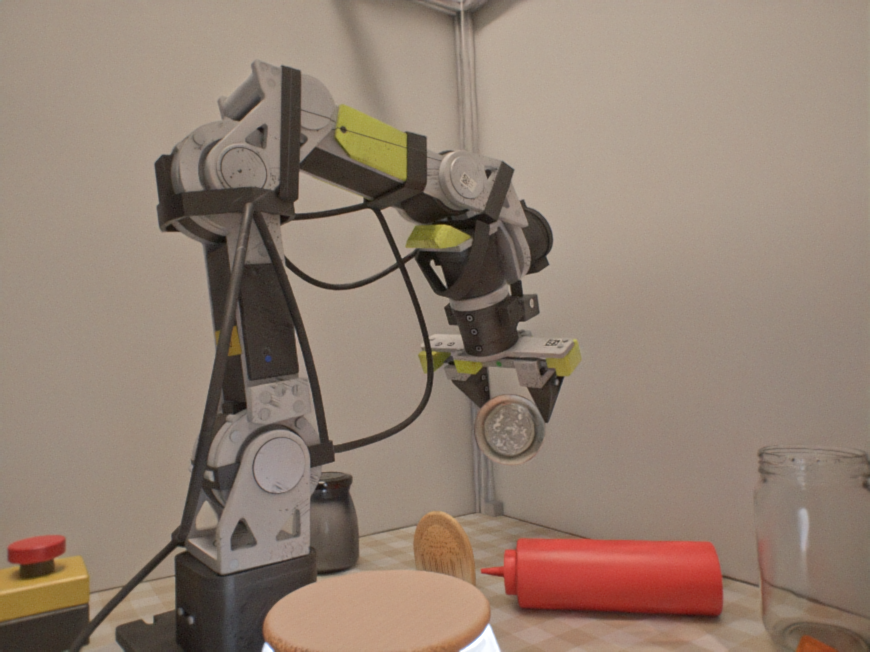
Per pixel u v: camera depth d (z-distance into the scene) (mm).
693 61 613
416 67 869
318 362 757
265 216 438
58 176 620
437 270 864
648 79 656
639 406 665
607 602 499
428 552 271
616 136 691
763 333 555
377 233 816
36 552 488
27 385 593
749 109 566
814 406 520
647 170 657
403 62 858
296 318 425
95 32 648
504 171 562
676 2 628
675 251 629
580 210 735
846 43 500
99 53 648
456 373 640
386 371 808
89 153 636
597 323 713
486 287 568
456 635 203
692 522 613
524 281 815
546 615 513
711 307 597
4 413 582
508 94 841
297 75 446
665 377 639
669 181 635
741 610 508
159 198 431
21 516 583
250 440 423
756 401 561
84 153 634
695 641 457
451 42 907
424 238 539
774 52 547
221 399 466
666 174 638
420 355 651
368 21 831
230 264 425
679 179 625
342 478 652
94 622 427
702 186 605
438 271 865
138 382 646
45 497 594
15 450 584
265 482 412
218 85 714
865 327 489
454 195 528
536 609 526
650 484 654
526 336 609
